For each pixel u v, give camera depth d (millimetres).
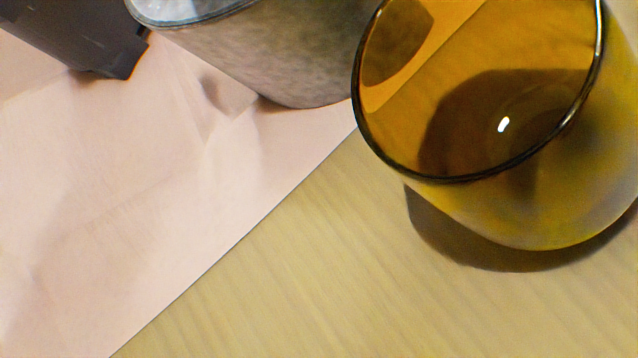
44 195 403
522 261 286
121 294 360
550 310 275
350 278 313
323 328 311
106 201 383
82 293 370
